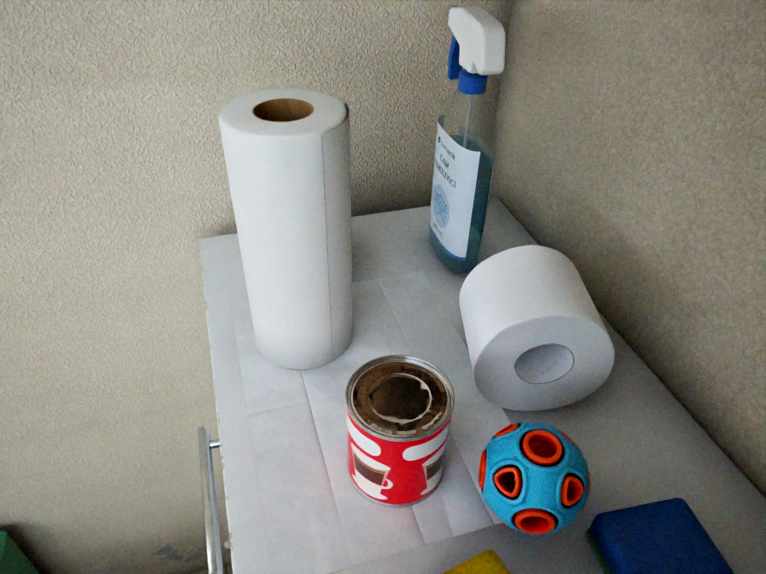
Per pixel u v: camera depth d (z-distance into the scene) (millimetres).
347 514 414
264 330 501
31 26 536
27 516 951
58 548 1027
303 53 624
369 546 396
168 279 750
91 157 626
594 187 573
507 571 352
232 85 623
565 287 450
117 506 1004
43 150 607
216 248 665
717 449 466
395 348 546
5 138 589
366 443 383
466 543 400
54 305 724
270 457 450
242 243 454
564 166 616
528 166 688
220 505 1092
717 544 404
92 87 583
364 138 708
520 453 375
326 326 496
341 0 602
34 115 583
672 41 448
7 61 548
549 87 618
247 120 396
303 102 425
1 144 591
